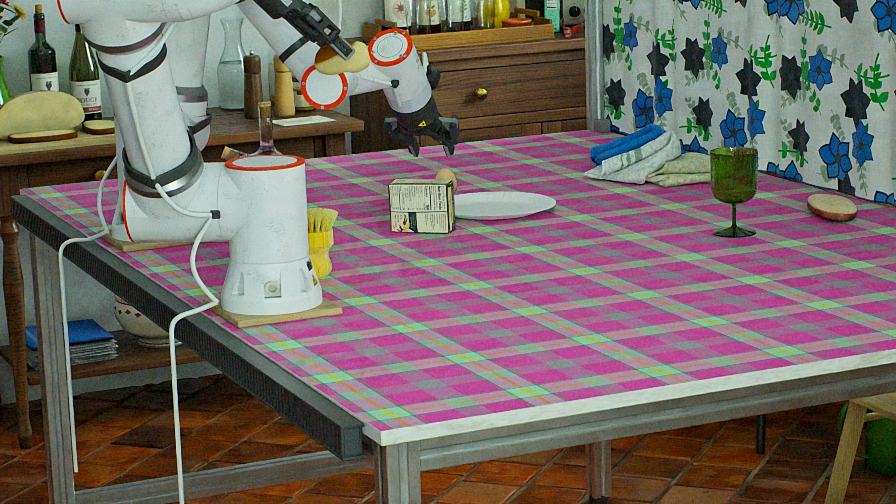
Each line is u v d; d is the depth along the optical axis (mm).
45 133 5291
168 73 2936
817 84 3916
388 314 3101
